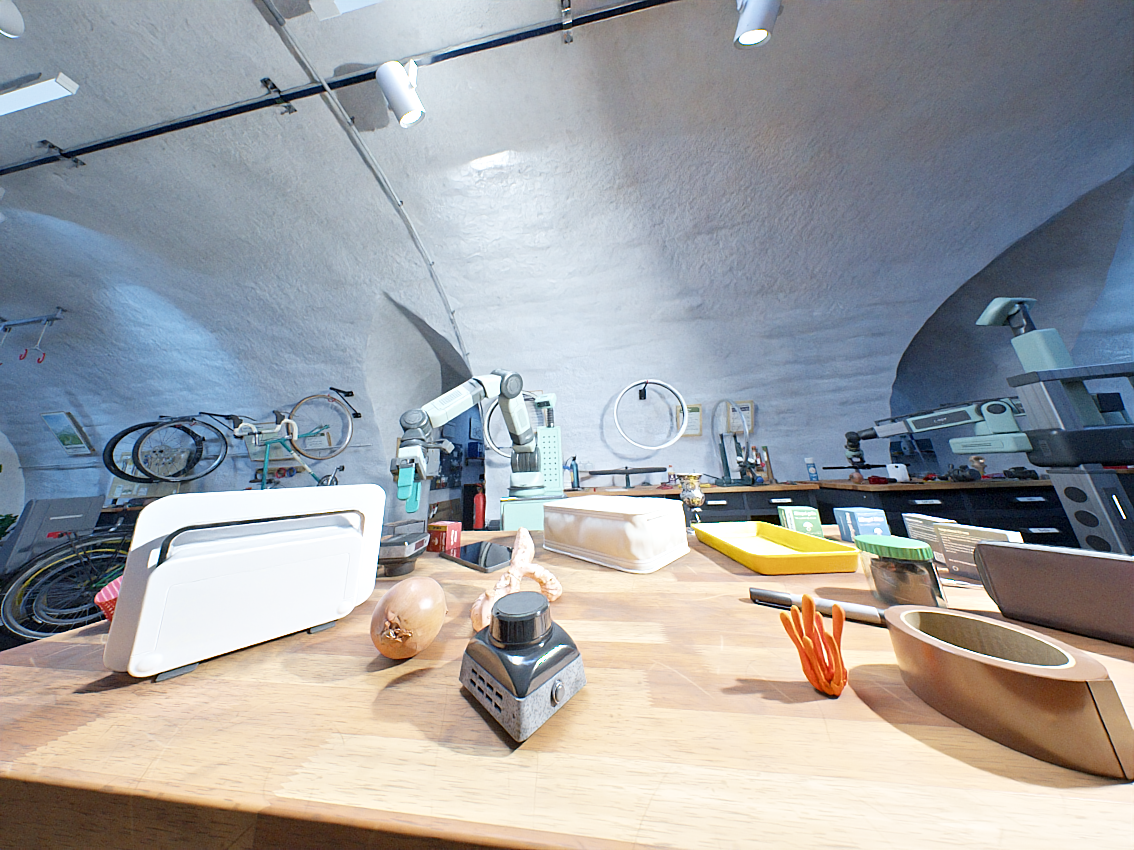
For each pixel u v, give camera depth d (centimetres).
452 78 142.1
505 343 270.6
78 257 227.9
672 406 277.0
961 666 19.3
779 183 181.5
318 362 298.9
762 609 35.5
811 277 221.3
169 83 140.5
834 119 158.2
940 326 287.0
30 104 133.4
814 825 14.4
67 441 372.8
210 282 246.1
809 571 45.4
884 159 172.3
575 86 145.2
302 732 21.1
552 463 126.2
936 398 313.5
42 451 390.5
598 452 291.7
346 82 139.5
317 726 21.6
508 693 20.3
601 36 130.4
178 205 195.2
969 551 41.3
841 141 166.4
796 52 136.4
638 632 31.8
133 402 345.8
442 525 69.6
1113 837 13.4
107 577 204.9
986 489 165.7
